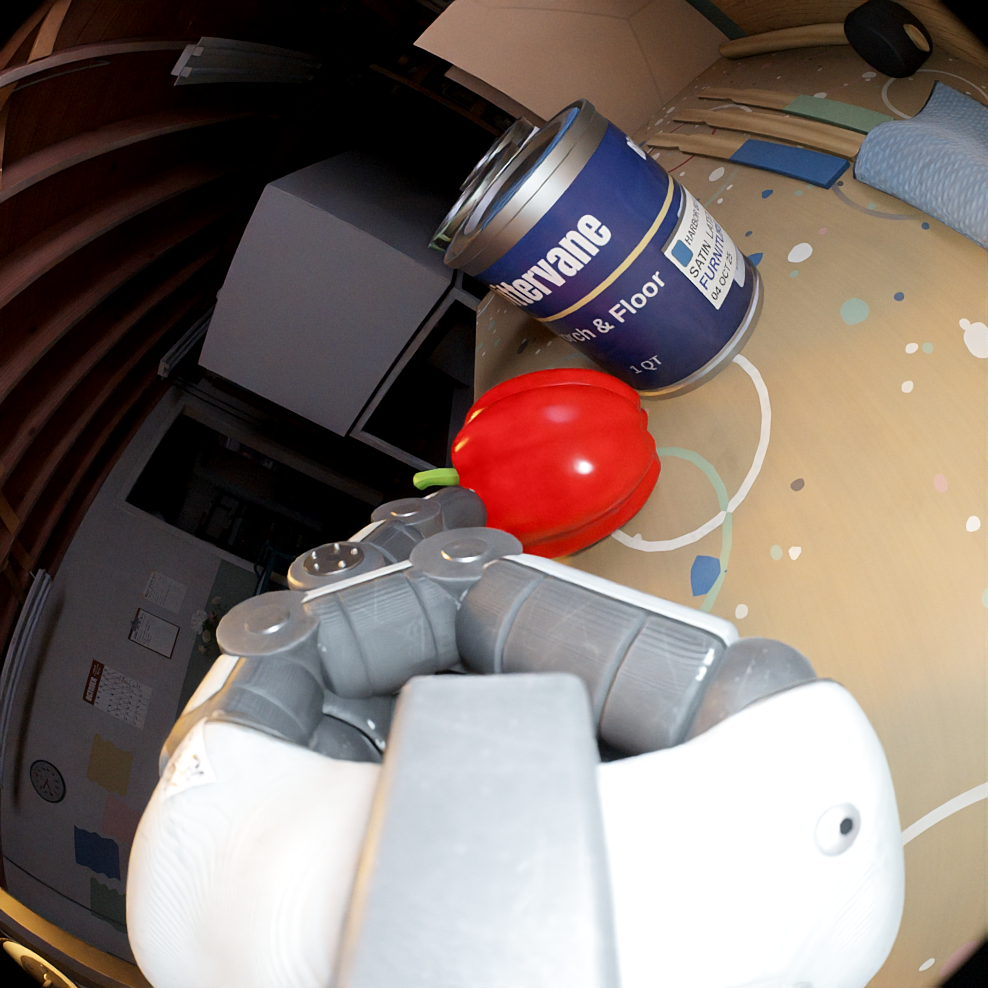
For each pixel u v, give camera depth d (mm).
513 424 182
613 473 173
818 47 168
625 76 400
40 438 1546
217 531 5716
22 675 1385
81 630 1863
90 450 2102
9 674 1035
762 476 159
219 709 53
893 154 99
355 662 74
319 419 2089
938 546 87
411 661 80
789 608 129
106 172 1018
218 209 2294
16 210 589
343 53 1748
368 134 4622
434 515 152
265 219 1368
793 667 52
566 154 136
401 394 4301
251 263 1495
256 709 56
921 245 106
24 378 1208
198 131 1510
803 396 153
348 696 75
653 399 232
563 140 133
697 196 268
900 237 117
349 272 1570
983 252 74
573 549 207
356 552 121
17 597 1325
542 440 177
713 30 312
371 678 77
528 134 347
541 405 181
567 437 175
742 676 53
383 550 131
